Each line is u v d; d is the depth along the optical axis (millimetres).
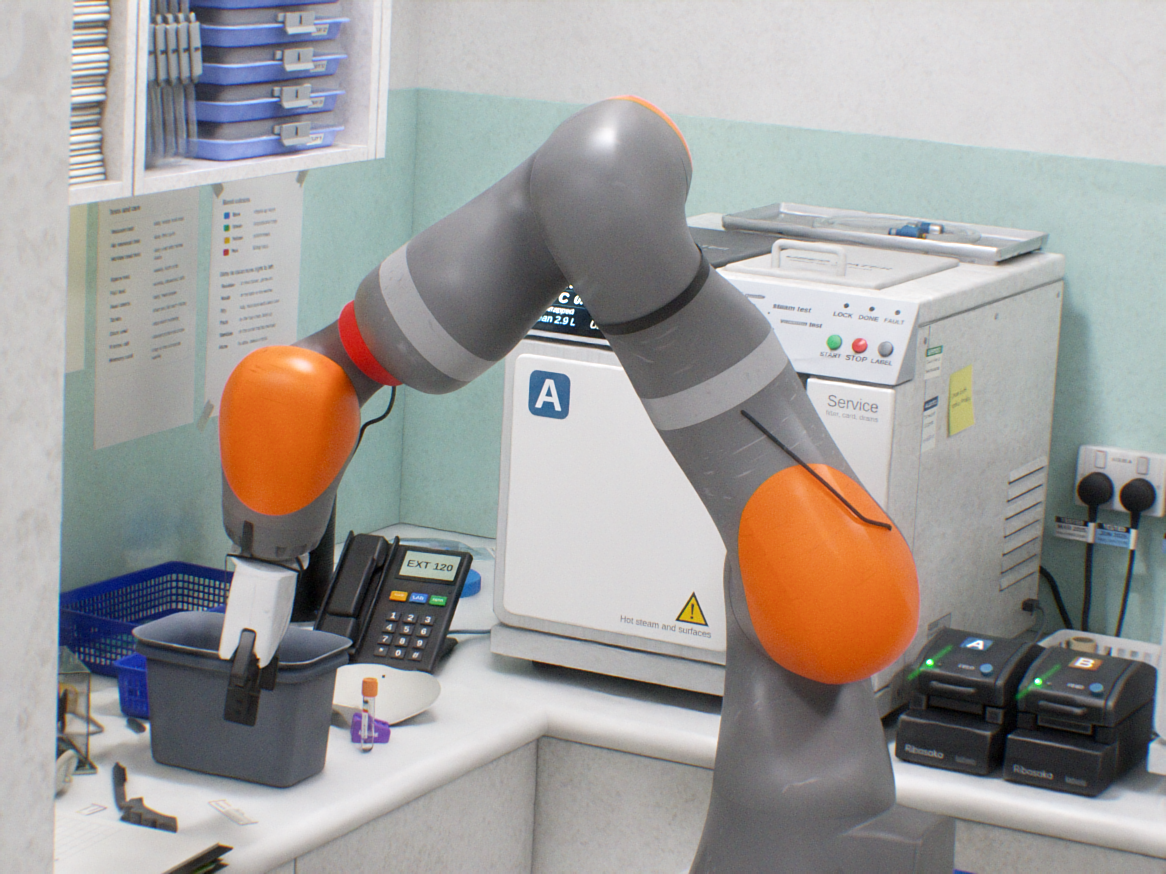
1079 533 4032
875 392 3518
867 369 3529
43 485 1026
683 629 3663
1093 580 4080
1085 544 4077
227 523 3068
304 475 3007
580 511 3701
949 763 3510
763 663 3029
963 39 4059
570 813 3698
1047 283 3933
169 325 3949
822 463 2906
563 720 3664
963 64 4064
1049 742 3461
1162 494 3990
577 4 4295
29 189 998
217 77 3362
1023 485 3938
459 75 4391
